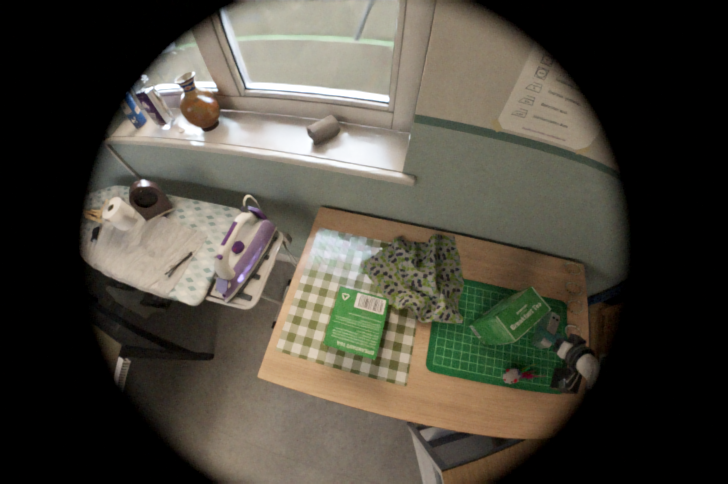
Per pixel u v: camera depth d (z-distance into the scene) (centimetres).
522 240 78.8
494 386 62.6
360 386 63.9
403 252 77.7
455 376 64.0
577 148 43.4
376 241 82.1
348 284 75.9
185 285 71.6
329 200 87.4
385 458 120.4
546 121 41.2
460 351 66.8
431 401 61.8
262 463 119.1
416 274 72.3
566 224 65.2
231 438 124.5
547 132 43.1
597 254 72.7
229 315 155.5
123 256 76.1
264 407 132.4
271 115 77.1
